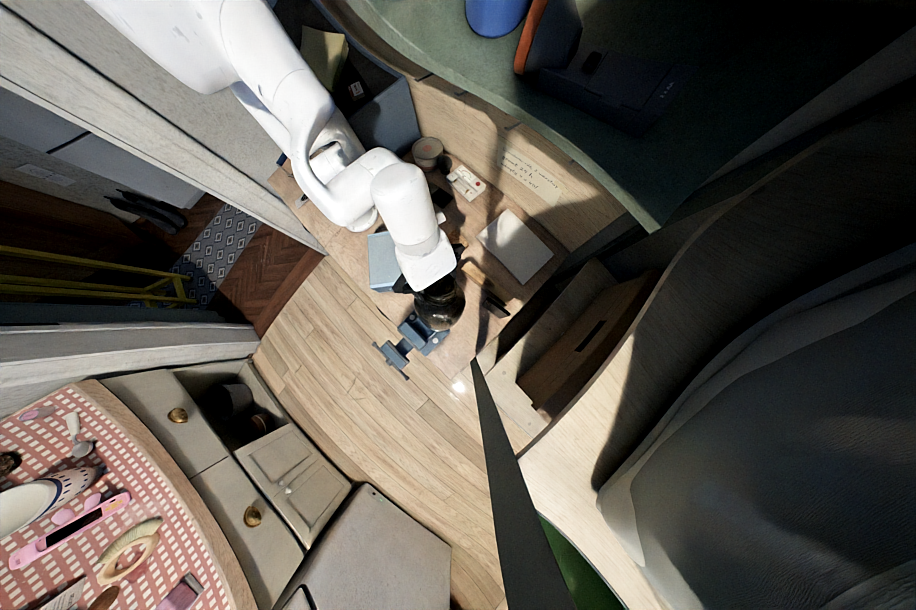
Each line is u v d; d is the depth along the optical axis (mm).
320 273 1730
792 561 121
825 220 197
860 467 126
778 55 192
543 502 202
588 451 202
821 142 208
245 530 861
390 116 589
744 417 143
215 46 226
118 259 1972
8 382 818
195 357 1171
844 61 188
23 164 1638
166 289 1902
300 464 1327
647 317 205
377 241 685
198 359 1236
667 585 132
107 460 854
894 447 126
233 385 1492
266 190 909
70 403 886
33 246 1630
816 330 157
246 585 791
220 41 223
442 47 226
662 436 166
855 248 194
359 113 507
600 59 185
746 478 130
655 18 205
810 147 211
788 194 201
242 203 846
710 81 195
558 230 678
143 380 991
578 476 200
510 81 215
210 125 625
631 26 206
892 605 108
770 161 224
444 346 740
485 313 736
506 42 219
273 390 1711
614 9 209
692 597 127
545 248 720
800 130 241
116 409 887
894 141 199
